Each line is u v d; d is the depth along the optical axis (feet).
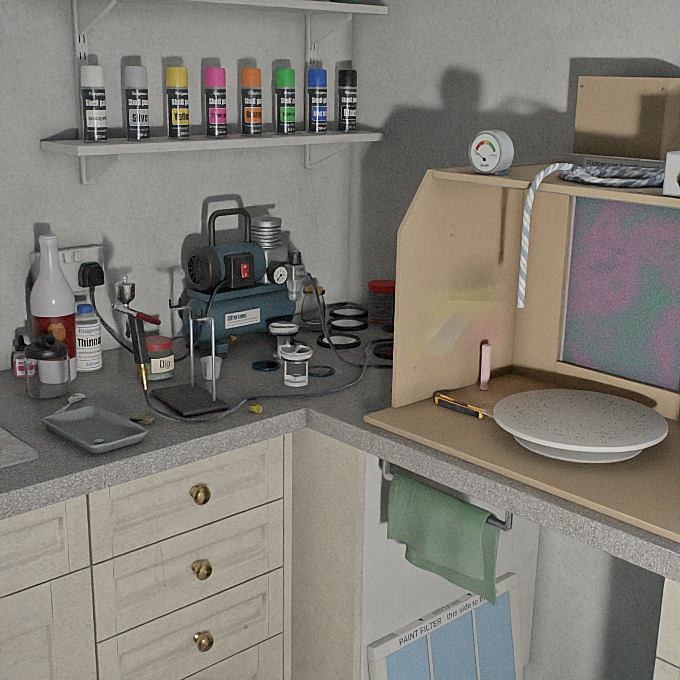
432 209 5.586
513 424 5.128
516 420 5.188
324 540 6.147
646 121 5.619
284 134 7.161
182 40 6.833
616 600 6.901
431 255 5.664
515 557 7.158
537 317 6.217
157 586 5.539
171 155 6.968
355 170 8.109
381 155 7.858
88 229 6.647
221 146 6.606
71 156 6.451
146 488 5.325
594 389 5.991
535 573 7.395
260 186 7.567
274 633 6.246
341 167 8.098
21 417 5.589
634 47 6.084
